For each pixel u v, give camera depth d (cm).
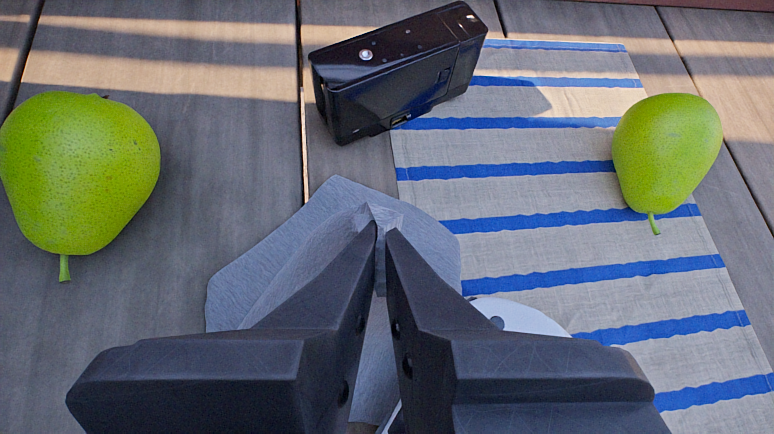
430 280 9.1
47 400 21.6
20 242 24.5
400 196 30.0
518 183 32.3
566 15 42.0
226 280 24.7
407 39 26.9
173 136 29.0
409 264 9.7
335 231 13.9
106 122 21.1
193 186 27.8
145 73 30.7
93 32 31.4
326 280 8.8
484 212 30.7
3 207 25.2
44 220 20.8
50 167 19.7
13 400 21.4
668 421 26.7
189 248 26.1
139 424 5.0
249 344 5.0
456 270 26.8
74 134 20.0
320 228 14.9
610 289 29.9
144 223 26.2
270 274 25.9
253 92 31.6
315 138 30.9
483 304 23.6
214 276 24.6
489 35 38.8
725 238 33.8
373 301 18.0
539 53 38.8
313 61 25.3
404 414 9.7
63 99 20.6
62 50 30.3
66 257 23.2
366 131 30.5
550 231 31.0
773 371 29.6
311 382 5.7
